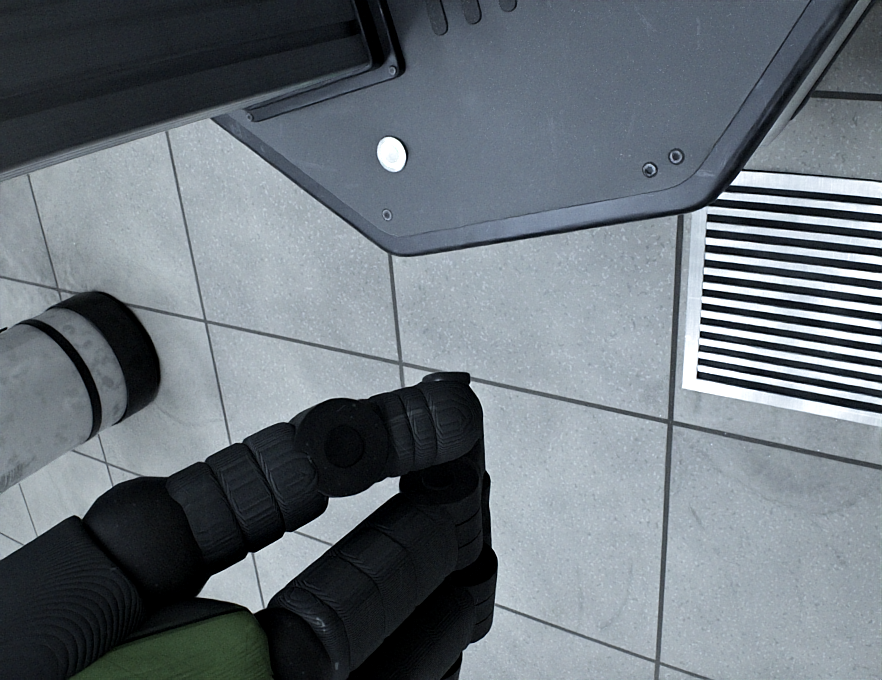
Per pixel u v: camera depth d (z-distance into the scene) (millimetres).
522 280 811
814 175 636
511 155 482
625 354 785
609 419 823
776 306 689
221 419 1155
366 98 518
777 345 704
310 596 137
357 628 138
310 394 1039
